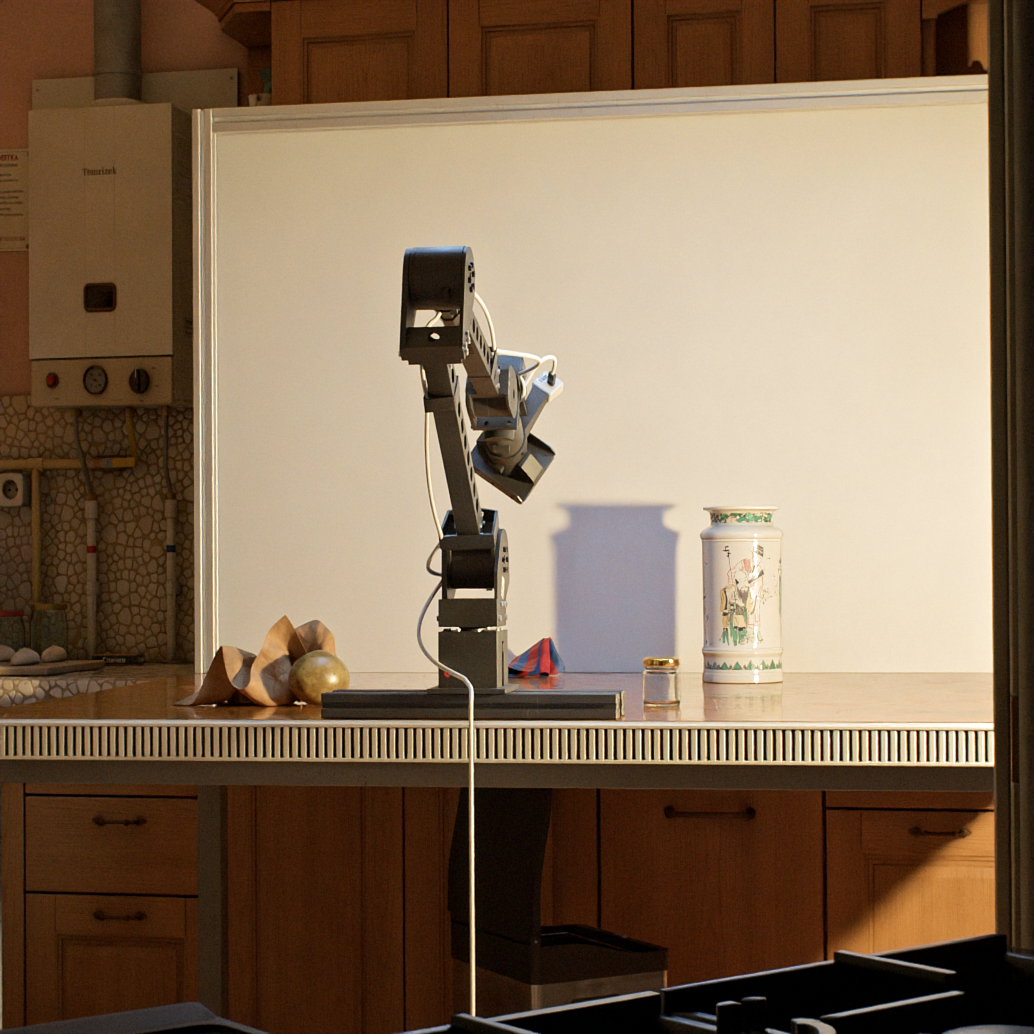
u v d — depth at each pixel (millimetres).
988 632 4074
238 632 4314
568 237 4212
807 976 1194
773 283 4146
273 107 4271
